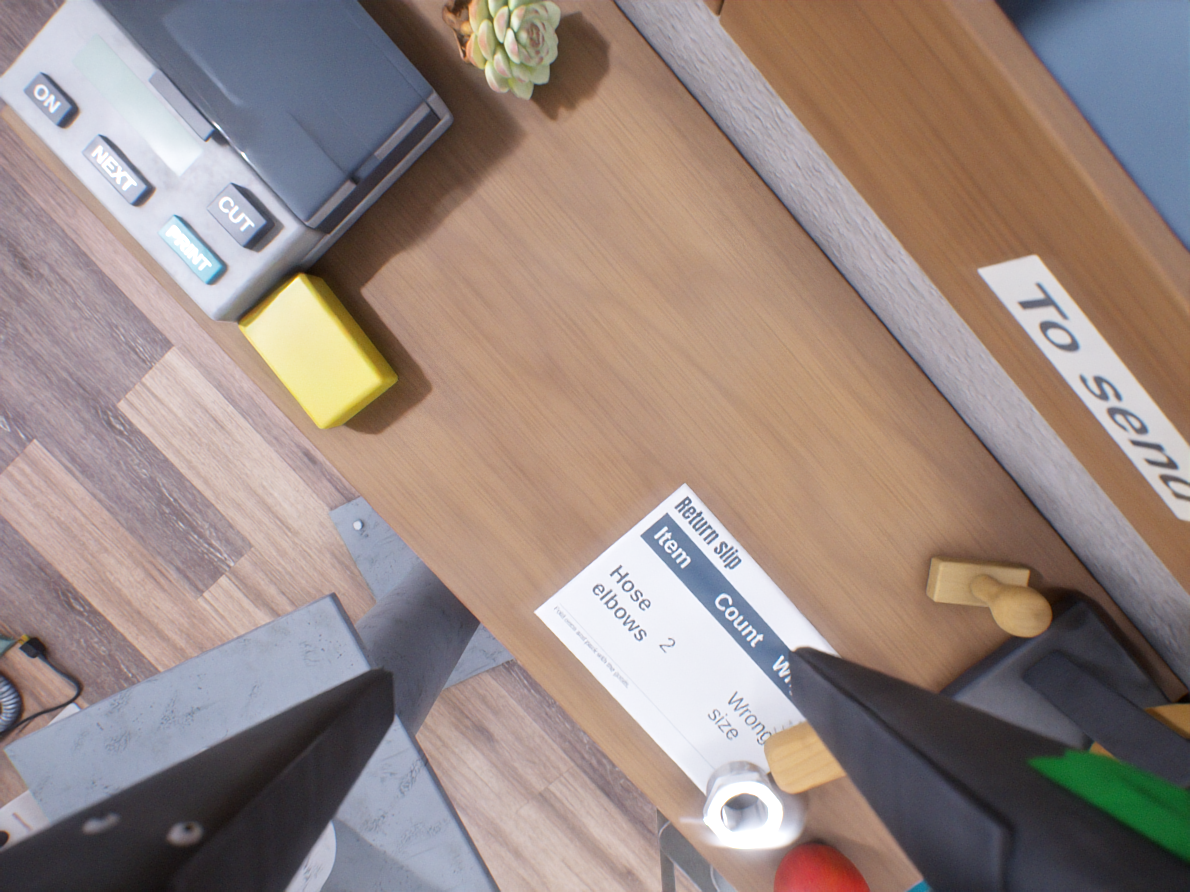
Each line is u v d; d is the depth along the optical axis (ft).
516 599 1.461
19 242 4.182
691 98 1.290
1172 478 0.478
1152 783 0.214
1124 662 1.356
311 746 0.286
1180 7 0.390
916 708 0.293
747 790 1.412
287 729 0.302
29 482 4.422
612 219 1.330
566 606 1.458
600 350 1.371
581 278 1.350
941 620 1.427
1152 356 0.400
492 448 1.412
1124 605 1.389
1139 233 0.344
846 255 1.249
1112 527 1.151
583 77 1.292
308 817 0.275
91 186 1.216
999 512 1.386
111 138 1.202
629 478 1.409
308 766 0.277
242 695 1.786
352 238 1.358
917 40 0.369
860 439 1.376
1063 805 0.205
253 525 4.400
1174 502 0.500
